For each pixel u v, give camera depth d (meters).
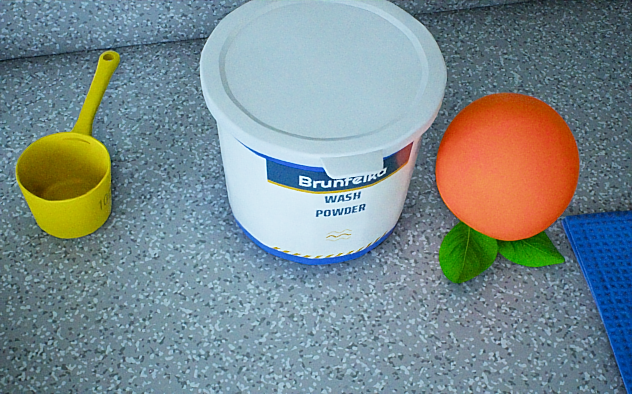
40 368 0.631
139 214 0.714
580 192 0.744
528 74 0.824
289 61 0.634
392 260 0.697
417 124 0.601
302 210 0.636
